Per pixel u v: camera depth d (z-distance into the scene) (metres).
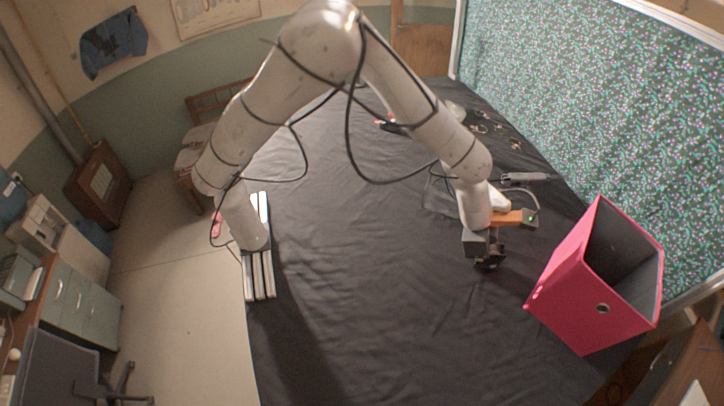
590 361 0.464
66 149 1.230
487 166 0.409
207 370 1.138
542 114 0.987
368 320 0.622
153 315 1.315
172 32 1.462
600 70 0.605
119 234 1.753
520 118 1.142
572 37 0.666
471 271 0.702
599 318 0.394
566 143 0.886
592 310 0.406
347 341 0.586
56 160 1.185
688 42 0.262
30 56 0.749
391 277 0.701
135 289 1.423
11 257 0.530
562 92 0.832
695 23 0.209
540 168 0.988
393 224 0.816
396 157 1.021
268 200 0.887
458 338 0.578
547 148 1.007
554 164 0.987
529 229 0.502
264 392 0.485
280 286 0.682
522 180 0.864
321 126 1.173
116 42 1.152
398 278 0.699
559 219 0.806
